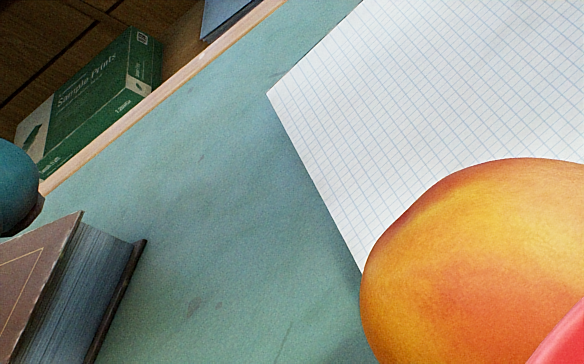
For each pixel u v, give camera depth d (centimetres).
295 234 51.5
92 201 69.5
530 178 30.8
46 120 246.3
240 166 58.8
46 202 74.6
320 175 50.9
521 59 45.4
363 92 52.4
